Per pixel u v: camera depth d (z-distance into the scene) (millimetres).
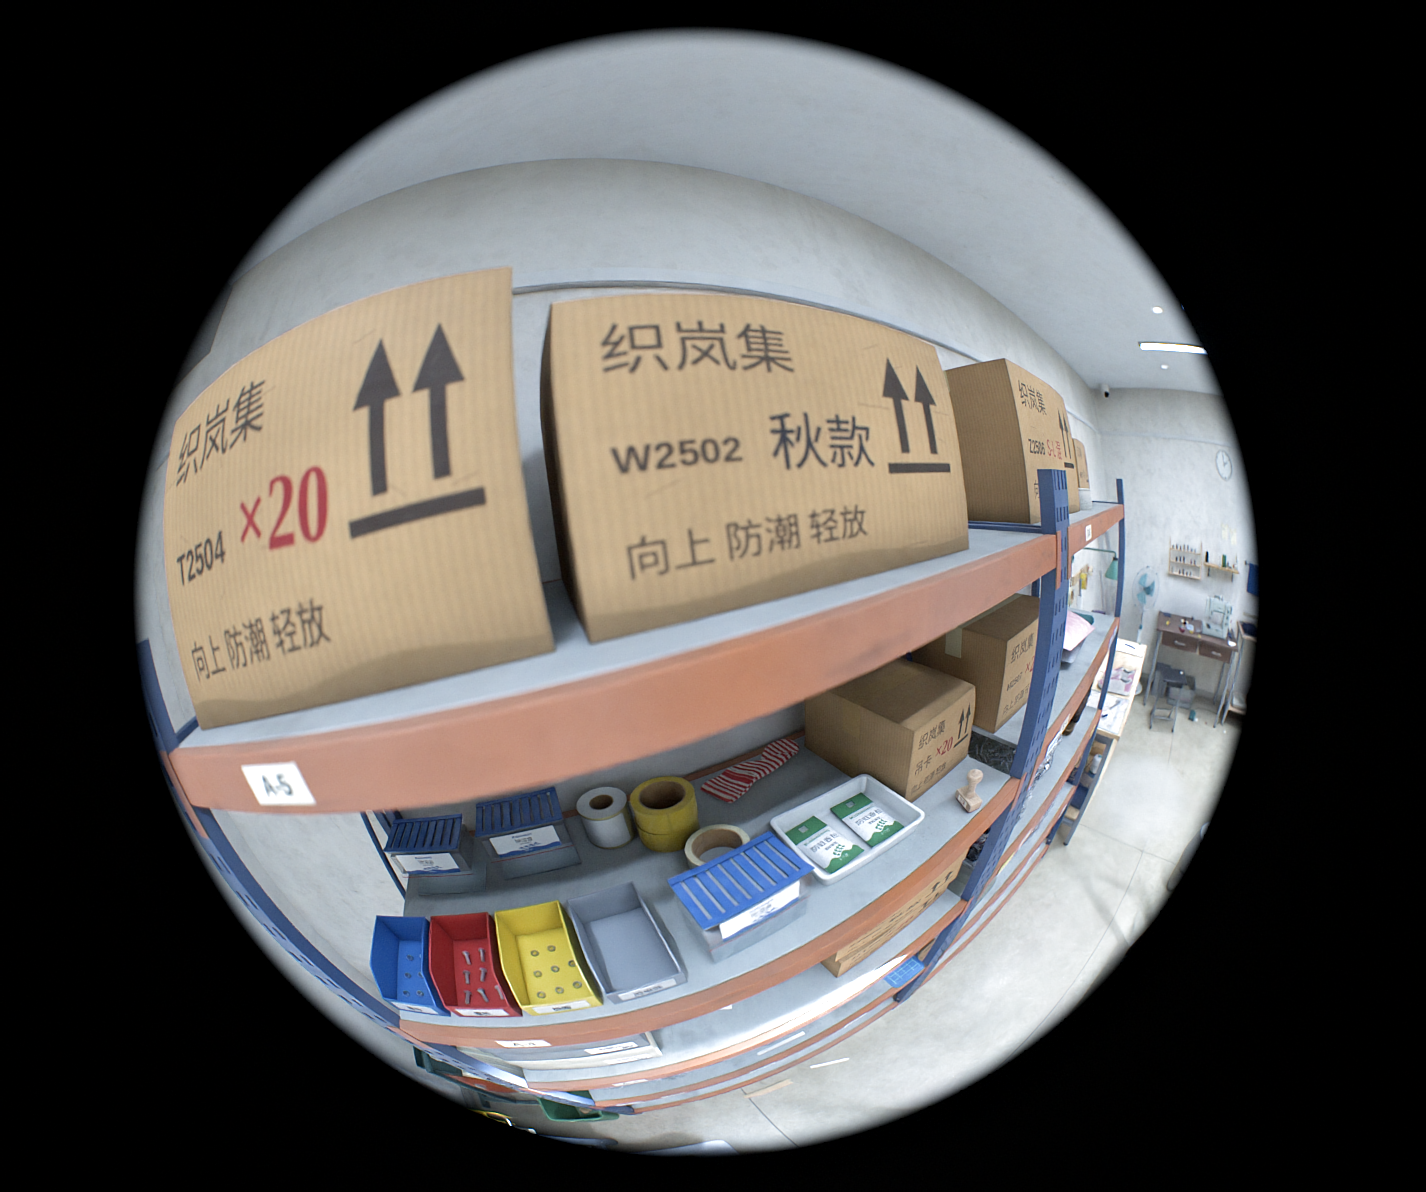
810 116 385
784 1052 535
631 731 221
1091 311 893
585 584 278
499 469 246
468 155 364
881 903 408
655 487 287
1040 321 1283
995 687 693
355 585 208
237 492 143
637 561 289
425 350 205
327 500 190
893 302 921
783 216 747
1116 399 1898
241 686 155
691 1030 461
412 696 216
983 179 423
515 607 262
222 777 98
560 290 603
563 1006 272
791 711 929
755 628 271
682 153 566
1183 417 1101
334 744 151
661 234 649
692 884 405
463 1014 220
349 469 195
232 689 148
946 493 399
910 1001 828
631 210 610
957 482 406
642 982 336
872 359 339
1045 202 357
